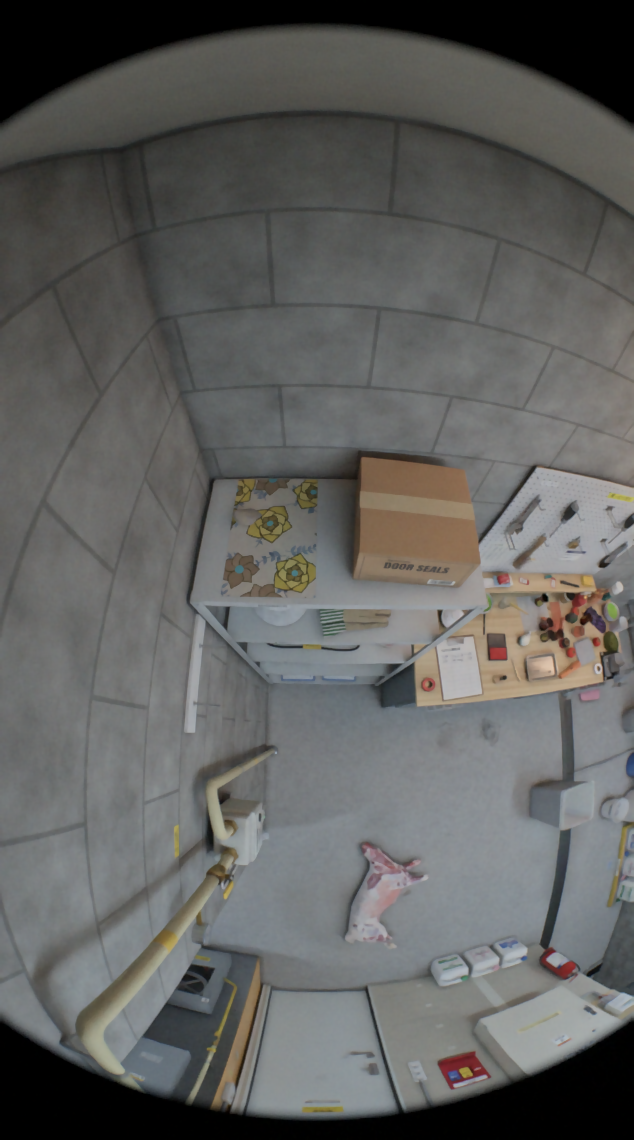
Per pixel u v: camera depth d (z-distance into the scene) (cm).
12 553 27.1
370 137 19.5
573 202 20.0
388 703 208.2
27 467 28.1
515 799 190.9
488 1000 68.0
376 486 79.6
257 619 119.4
